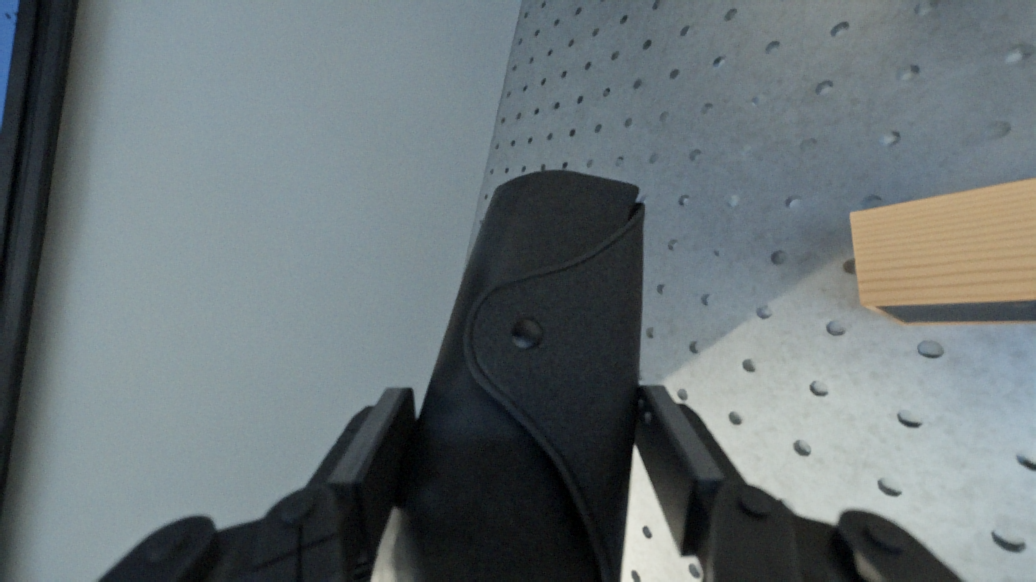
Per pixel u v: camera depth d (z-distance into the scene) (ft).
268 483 1.984
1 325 1.300
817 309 0.994
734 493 0.232
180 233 1.592
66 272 1.418
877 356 0.893
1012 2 0.807
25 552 1.488
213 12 1.529
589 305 0.372
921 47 0.908
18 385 1.378
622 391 0.340
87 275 1.452
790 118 1.106
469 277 0.403
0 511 1.413
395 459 0.314
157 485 1.702
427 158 2.181
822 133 1.039
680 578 1.165
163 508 1.731
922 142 0.884
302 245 1.876
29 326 1.381
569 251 0.419
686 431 0.291
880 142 0.964
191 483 1.778
